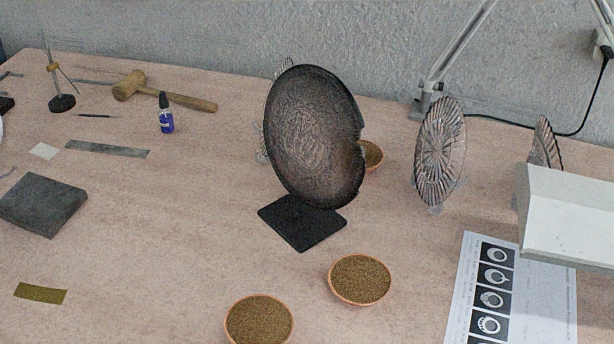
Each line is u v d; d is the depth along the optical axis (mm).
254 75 1318
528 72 1082
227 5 1204
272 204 885
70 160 982
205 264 789
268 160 993
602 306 723
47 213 832
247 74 1322
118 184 929
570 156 1033
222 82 1226
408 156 1014
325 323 710
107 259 787
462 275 778
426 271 786
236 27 1238
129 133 1056
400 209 895
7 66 1315
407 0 1066
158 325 697
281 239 834
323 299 743
